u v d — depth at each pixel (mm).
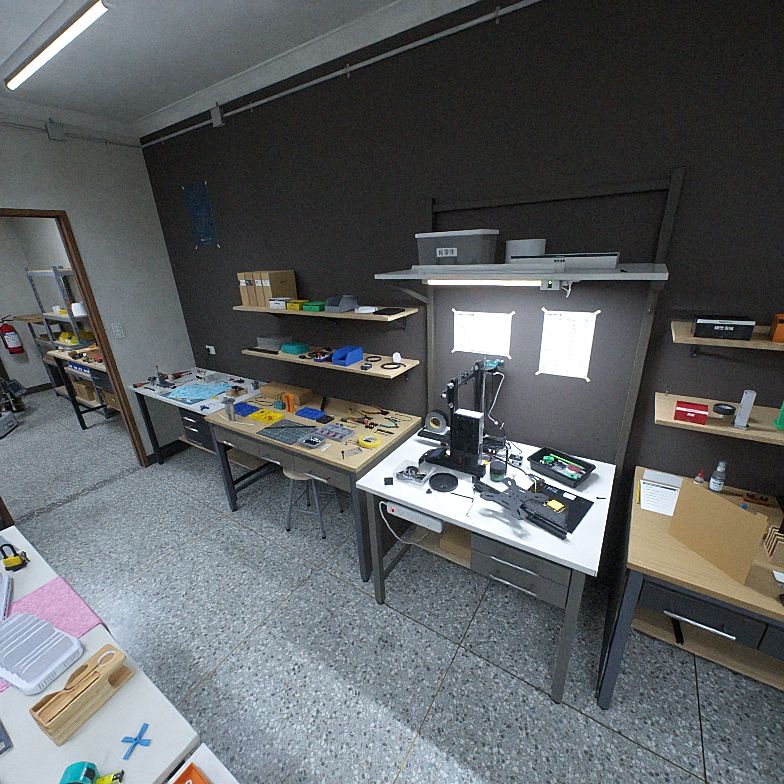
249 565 2238
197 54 1897
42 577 1226
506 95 1516
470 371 1911
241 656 1733
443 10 1528
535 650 1697
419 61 1649
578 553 1243
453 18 1528
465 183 1713
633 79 1300
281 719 1491
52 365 5370
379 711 1502
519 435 1981
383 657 1699
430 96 1672
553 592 1326
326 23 1691
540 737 1399
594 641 1723
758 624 1065
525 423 1940
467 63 1553
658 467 1665
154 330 3223
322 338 2539
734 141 1219
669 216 1332
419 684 1588
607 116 1369
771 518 1353
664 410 1406
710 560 1182
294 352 2413
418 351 2153
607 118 1371
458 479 1666
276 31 1733
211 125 2449
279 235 2443
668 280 1429
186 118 2545
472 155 1658
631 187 1372
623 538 1594
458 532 2075
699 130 1254
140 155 2931
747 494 1440
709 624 1139
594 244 1520
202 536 2489
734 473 1518
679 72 1235
